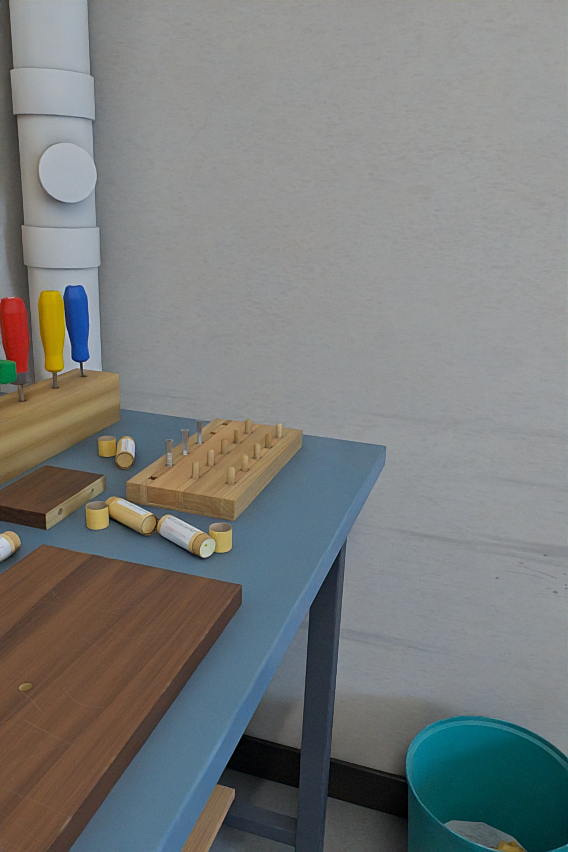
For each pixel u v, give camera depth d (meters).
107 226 1.224
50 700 0.456
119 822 0.392
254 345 1.206
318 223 1.115
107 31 1.129
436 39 0.994
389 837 1.338
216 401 1.257
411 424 1.163
